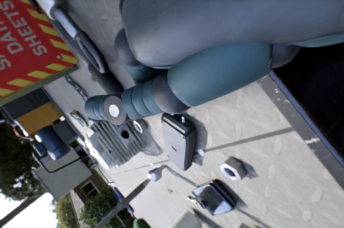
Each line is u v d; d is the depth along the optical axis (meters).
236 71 0.071
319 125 0.163
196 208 0.532
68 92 0.970
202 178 0.400
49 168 1.992
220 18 0.062
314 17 0.055
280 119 0.195
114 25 0.322
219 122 0.264
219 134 0.279
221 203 0.353
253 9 0.058
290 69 0.170
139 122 0.452
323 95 0.176
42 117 1.670
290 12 0.055
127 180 1.181
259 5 0.057
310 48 0.189
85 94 0.711
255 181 0.279
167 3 0.070
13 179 5.523
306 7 0.054
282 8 0.055
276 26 0.059
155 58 0.082
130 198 0.481
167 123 0.321
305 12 0.054
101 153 0.506
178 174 0.489
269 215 0.301
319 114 0.167
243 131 0.241
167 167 0.520
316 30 0.057
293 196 0.242
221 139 0.282
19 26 0.523
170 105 0.092
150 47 0.079
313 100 0.169
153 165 0.606
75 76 0.693
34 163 5.843
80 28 0.428
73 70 0.608
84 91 0.721
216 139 0.290
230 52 0.068
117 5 0.286
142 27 0.077
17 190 5.542
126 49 0.088
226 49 0.068
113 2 0.289
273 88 0.169
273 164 0.236
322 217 0.227
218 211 0.383
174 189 0.584
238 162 0.277
